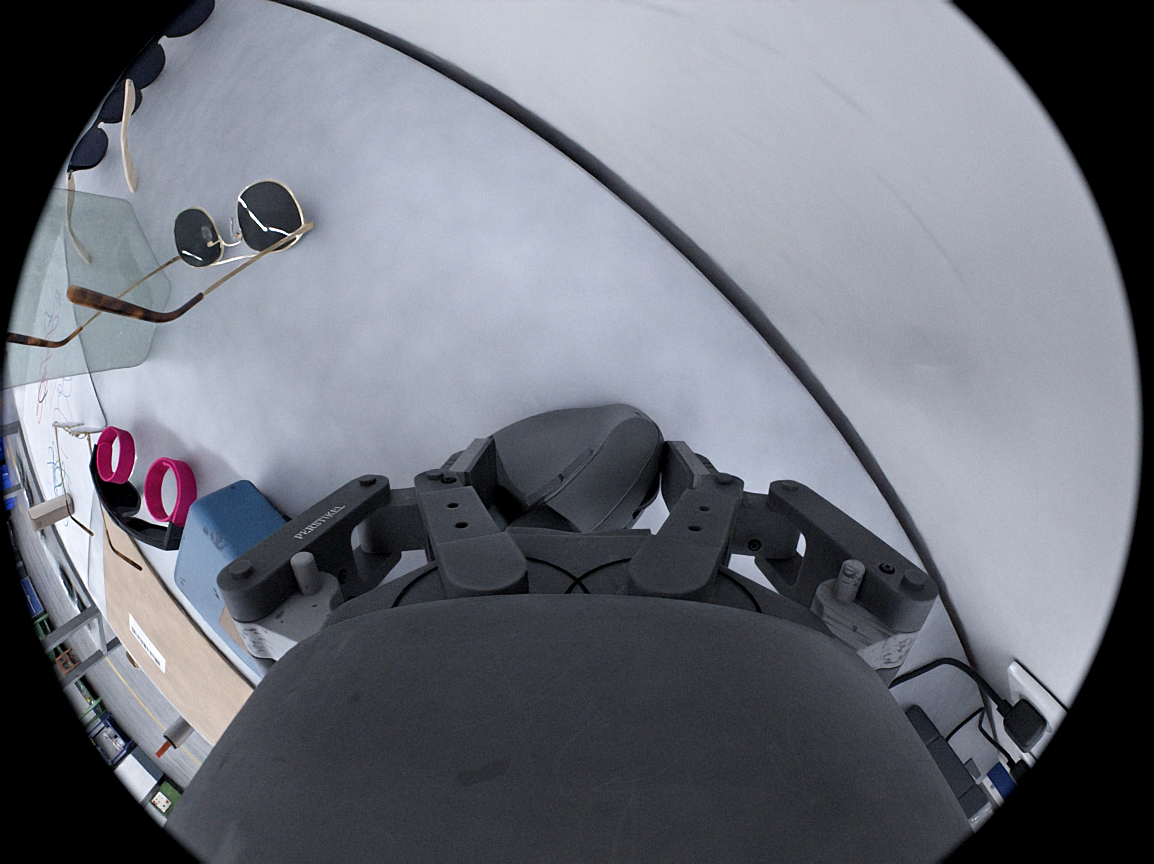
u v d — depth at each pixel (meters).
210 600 0.158
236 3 0.130
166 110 0.153
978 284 0.055
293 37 0.148
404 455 0.198
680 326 0.181
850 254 0.092
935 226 0.056
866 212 0.073
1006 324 0.053
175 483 0.213
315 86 0.159
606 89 0.110
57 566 0.617
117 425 0.209
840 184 0.073
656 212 0.182
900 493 0.191
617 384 0.187
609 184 0.193
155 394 0.200
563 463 0.147
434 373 0.190
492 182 0.171
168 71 0.142
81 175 0.158
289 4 0.158
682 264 0.175
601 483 0.126
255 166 0.169
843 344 0.137
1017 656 0.125
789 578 0.092
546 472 0.148
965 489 0.115
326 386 0.193
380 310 0.185
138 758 2.045
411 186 0.172
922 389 0.106
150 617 0.246
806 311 0.144
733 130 0.087
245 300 0.186
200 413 0.201
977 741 0.253
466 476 0.116
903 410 0.129
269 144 0.166
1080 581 0.052
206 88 0.152
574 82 0.118
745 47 0.056
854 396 0.163
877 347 0.116
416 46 0.160
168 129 0.158
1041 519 0.070
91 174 0.160
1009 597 0.114
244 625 0.054
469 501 0.083
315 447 0.200
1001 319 0.054
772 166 0.089
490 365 0.188
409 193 0.173
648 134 0.121
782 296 0.152
